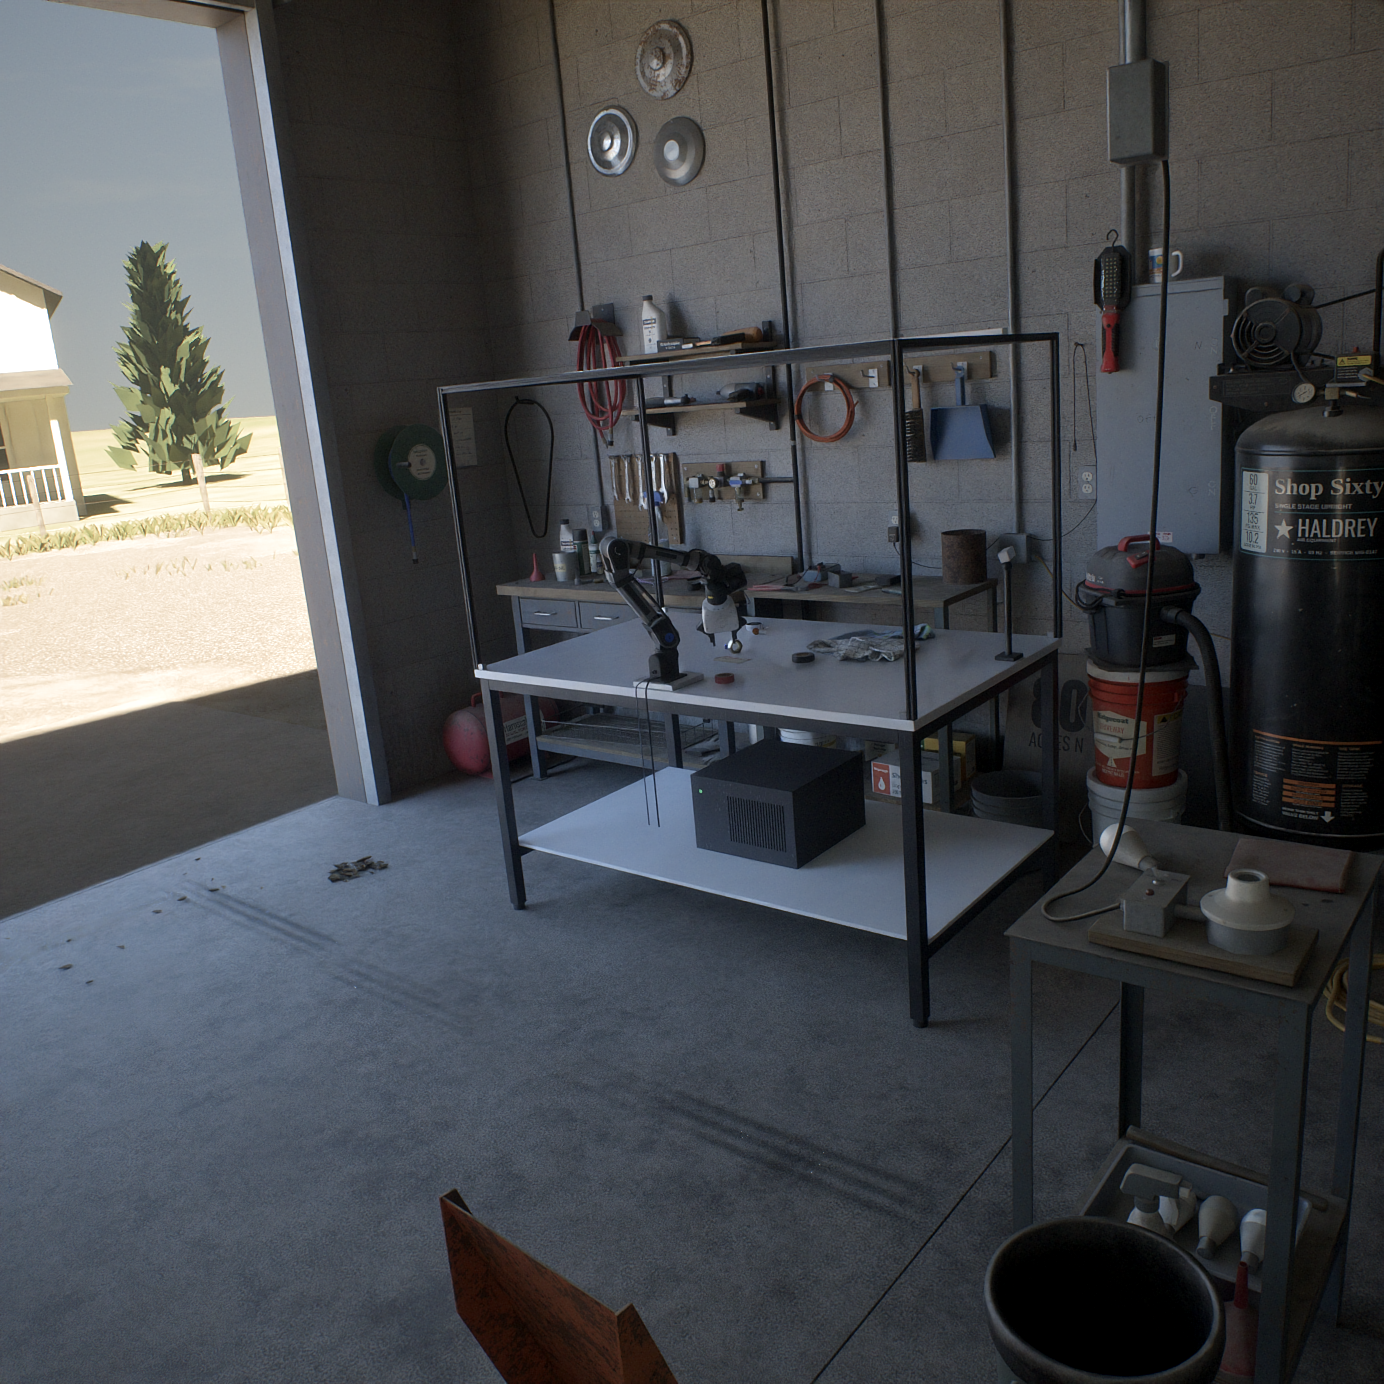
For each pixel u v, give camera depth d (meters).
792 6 4.094
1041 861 3.874
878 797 4.157
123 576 14.086
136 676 8.338
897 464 2.640
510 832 3.853
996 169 3.801
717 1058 2.959
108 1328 2.207
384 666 5.144
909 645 2.738
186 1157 2.727
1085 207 3.658
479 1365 2.059
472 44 5.055
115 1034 3.321
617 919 3.794
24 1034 3.360
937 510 4.244
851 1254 2.251
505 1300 1.243
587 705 5.361
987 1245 2.241
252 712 6.976
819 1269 2.220
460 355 5.306
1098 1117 2.590
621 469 5.104
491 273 5.325
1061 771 4.080
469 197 5.256
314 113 4.616
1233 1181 1.939
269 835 4.840
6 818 5.352
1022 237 3.805
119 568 15.378
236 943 3.851
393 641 5.169
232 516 21.076
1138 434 3.580
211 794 5.449
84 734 6.770
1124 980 1.557
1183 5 3.341
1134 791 3.476
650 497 4.292
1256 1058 2.746
